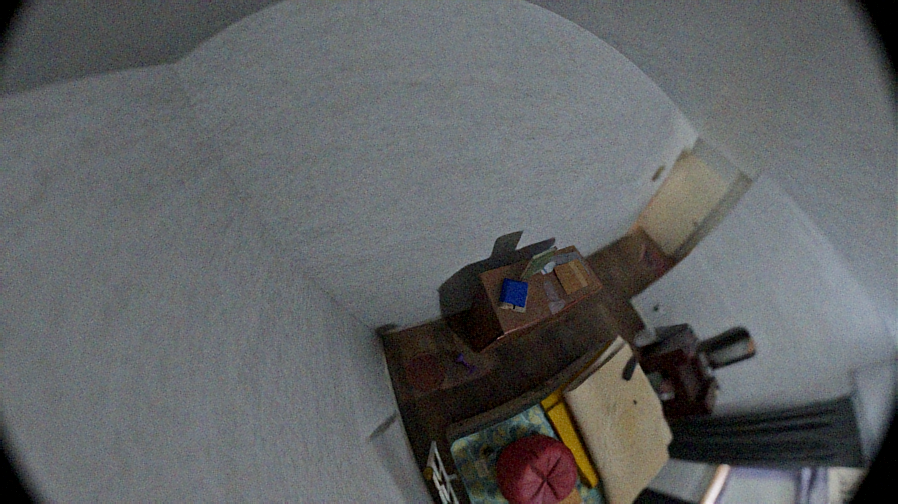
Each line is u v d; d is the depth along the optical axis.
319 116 0.402
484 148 0.663
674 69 0.211
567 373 1.291
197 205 0.247
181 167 0.183
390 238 0.863
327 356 0.749
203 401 0.118
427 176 0.684
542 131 0.665
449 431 1.085
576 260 1.198
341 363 0.854
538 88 0.513
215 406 0.138
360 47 0.306
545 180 0.902
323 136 0.449
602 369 0.984
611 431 0.626
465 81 0.456
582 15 0.232
